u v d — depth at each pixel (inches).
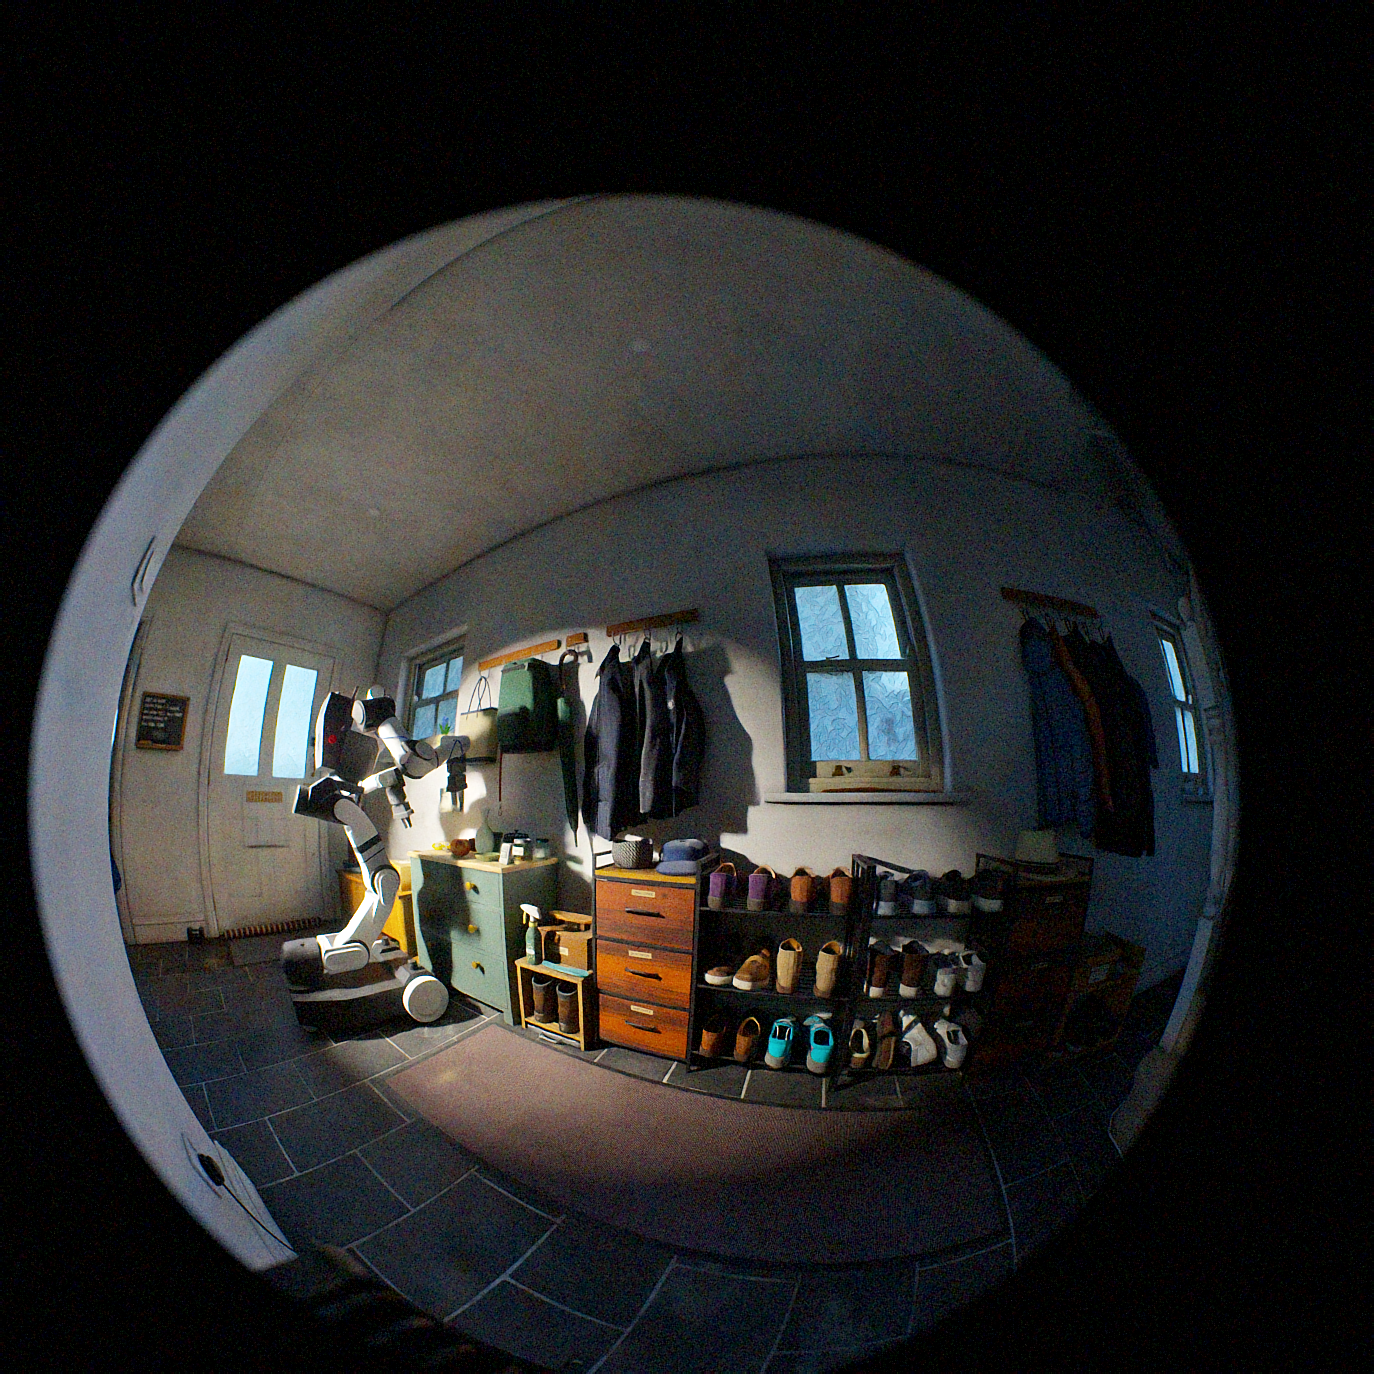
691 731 49.83
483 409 35.24
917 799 39.50
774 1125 28.81
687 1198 20.08
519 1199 19.02
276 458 24.93
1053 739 27.63
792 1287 7.80
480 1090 34.14
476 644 76.83
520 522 68.89
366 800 98.33
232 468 18.72
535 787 67.29
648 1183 22.25
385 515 55.99
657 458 51.19
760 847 50.20
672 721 50.32
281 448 23.42
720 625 53.14
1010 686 33.60
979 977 26.94
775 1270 10.14
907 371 17.04
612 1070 41.40
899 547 41.01
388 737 43.65
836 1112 28.59
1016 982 23.86
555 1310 7.00
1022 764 33.12
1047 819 29.67
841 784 48.23
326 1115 21.23
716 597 53.40
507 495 59.21
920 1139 19.65
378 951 55.52
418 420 33.41
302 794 40.48
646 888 44.23
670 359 27.92
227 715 55.12
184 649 38.44
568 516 67.39
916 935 39.84
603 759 55.46
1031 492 23.58
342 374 15.66
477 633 76.98
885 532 40.82
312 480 36.26
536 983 50.22
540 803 66.68
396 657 94.11
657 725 49.64
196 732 46.59
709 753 53.70
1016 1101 16.69
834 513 44.29
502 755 71.26
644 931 44.18
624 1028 44.98
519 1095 34.52
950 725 38.60
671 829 55.93
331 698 42.49
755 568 50.58
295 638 70.78
